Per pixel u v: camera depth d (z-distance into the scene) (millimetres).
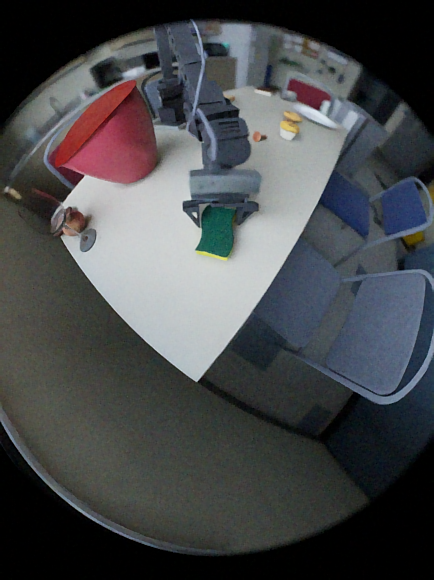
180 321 311
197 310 313
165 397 563
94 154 180
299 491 218
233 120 136
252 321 1029
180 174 362
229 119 134
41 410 134
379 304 341
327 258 1074
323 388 933
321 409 902
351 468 300
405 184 318
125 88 112
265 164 363
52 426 128
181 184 356
